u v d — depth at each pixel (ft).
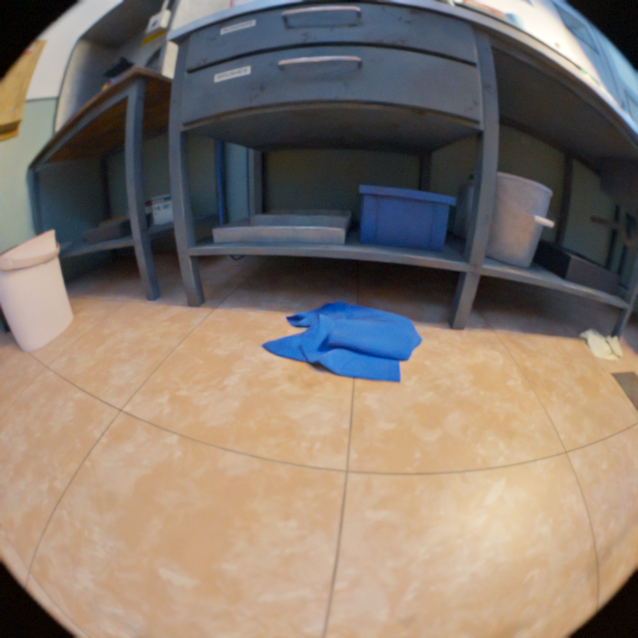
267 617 0.366
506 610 0.224
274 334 1.855
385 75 1.036
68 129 1.276
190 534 0.610
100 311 2.137
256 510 0.756
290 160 3.254
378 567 0.554
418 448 1.016
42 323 1.421
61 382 1.135
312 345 1.626
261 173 3.206
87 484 0.625
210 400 1.252
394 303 2.369
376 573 0.533
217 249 1.893
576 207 2.572
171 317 2.047
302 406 1.260
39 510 0.329
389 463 0.959
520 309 2.377
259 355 1.628
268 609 0.397
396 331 1.721
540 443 0.898
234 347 1.694
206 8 1.161
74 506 0.489
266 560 0.575
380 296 2.503
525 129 2.120
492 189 1.346
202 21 0.730
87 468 0.697
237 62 1.043
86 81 1.521
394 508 0.768
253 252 1.870
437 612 0.338
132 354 1.538
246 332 1.868
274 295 2.472
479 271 1.669
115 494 0.649
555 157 2.278
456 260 1.724
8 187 1.119
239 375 1.447
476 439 1.017
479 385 1.360
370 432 1.115
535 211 1.492
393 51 0.914
